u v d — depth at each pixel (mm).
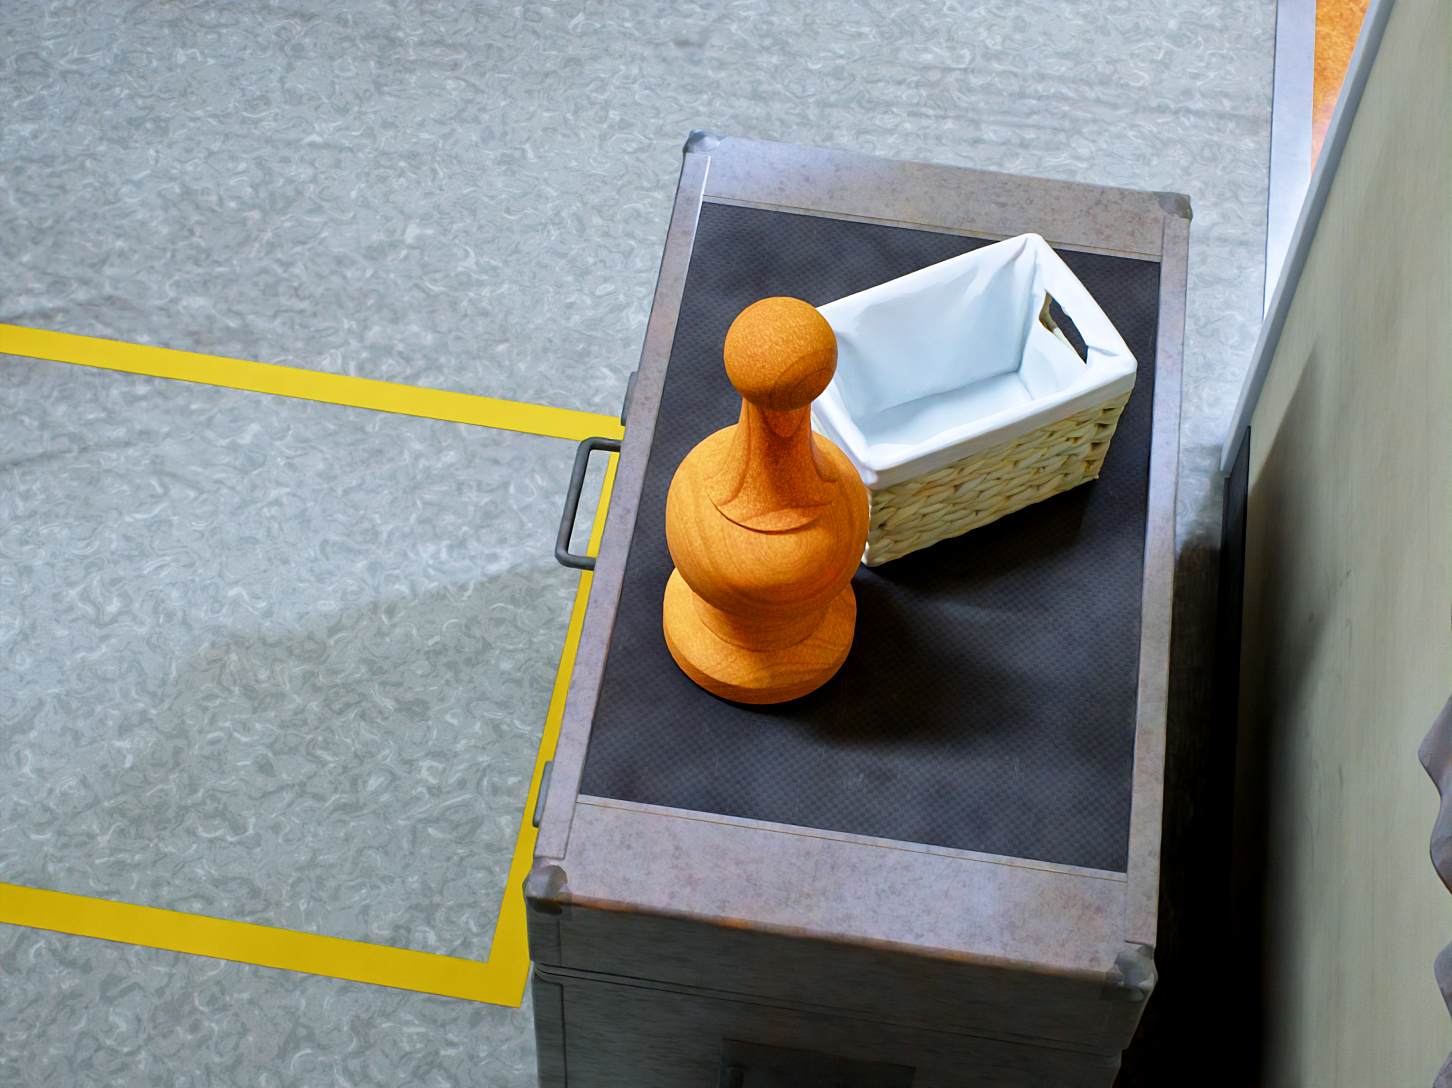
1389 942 1613
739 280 2035
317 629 2546
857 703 1799
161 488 2642
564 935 1739
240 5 3083
